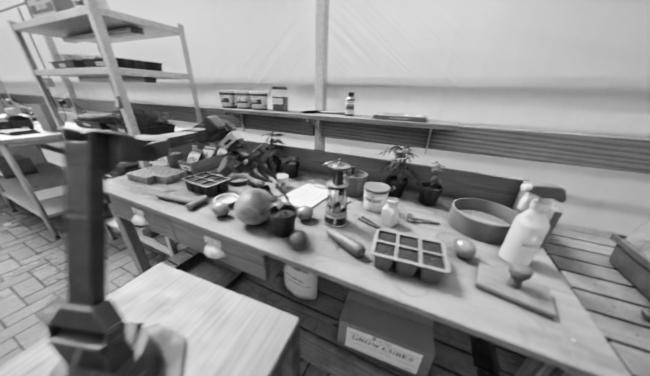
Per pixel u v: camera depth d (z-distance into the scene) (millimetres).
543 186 523
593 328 443
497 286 513
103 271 332
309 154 1236
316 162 1236
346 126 1155
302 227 749
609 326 502
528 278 481
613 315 528
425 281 543
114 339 326
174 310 525
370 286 526
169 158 1237
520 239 577
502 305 487
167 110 1725
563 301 501
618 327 500
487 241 690
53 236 2032
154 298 554
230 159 602
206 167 1230
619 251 663
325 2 1000
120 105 1128
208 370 414
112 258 1789
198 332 479
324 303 1157
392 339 828
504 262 615
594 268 674
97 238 321
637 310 542
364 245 668
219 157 1298
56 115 1569
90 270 315
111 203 1069
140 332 395
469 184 947
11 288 1504
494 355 1017
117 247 1914
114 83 1095
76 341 323
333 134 1204
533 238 559
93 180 310
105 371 338
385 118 905
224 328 488
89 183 305
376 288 521
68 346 318
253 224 719
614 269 679
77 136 320
